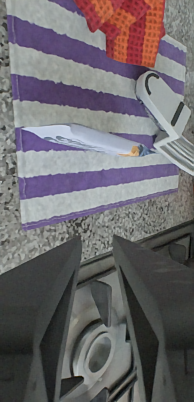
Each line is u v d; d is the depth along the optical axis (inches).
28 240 11.75
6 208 10.78
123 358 20.76
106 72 13.77
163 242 23.11
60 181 12.51
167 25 17.48
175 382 2.45
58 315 4.34
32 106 10.94
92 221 14.63
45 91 11.30
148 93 14.67
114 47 13.81
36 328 2.73
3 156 10.41
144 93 14.65
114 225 16.11
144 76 14.61
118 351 20.11
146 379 3.76
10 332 2.66
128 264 4.21
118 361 20.29
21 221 11.34
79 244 5.35
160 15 14.34
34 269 3.78
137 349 3.98
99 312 16.46
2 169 10.45
